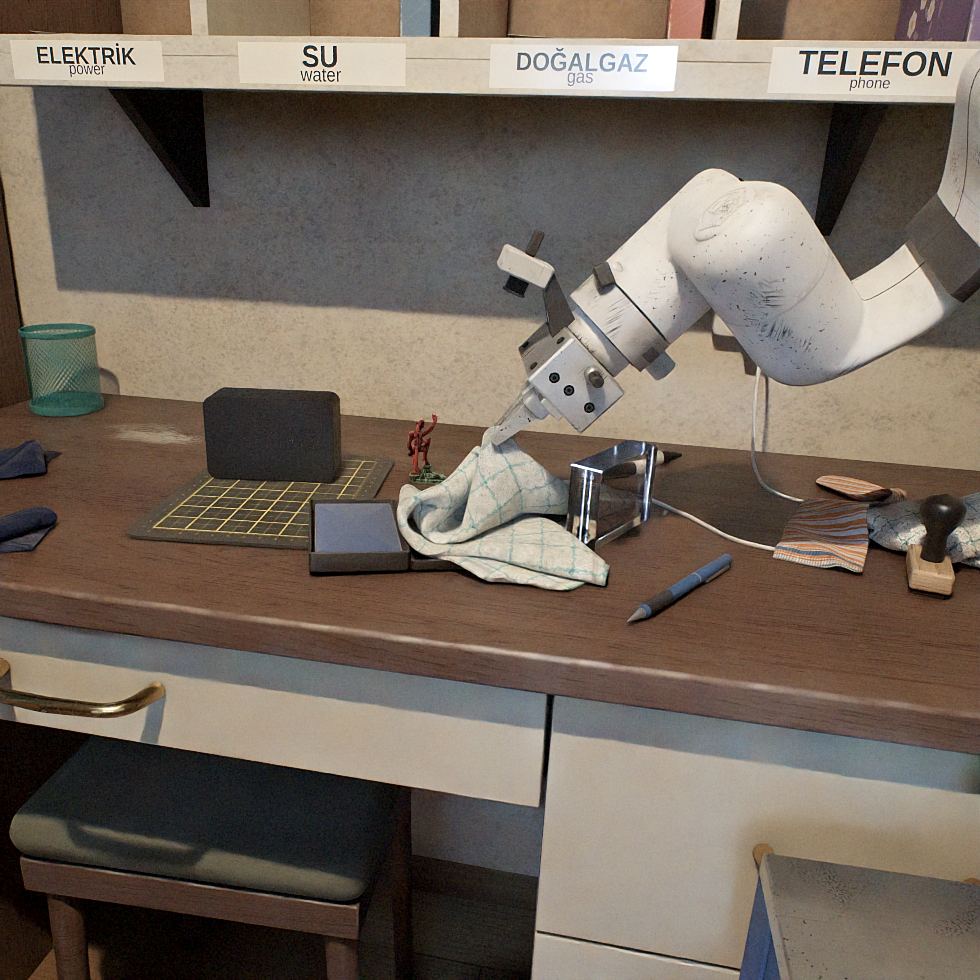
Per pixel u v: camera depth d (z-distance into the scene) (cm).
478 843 123.3
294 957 115.5
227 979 111.9
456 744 55.5
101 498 71.7
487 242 95.0
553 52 66.0
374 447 89.7
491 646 50.5
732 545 67.3
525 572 58.9
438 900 125.9
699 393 95.9
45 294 107.9
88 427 92.7
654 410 97.5
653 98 66.2
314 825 77.7
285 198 97.9
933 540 60.2
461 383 101.0
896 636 53.7
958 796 49.7
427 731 55.6
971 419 91.2
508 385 99.9
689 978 58.1
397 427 98.0
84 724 61.4
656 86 65.3
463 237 95.4
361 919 76.9
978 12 61.5
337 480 77.7
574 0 85.1
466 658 50.7
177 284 103.9
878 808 51.0
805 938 41.3
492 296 96.9
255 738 58.7
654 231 55.0
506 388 100.1
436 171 93.6
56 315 108.6
